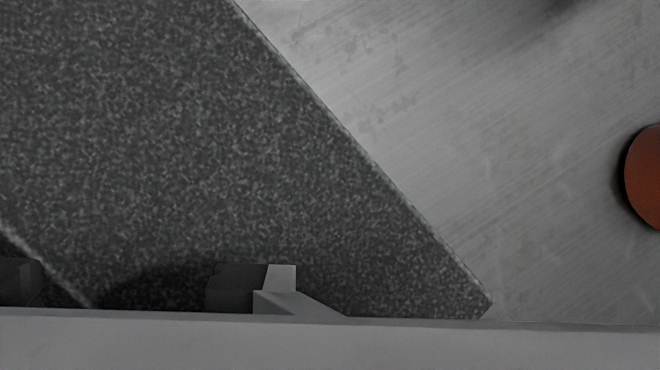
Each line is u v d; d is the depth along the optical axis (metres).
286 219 0.176
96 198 0.164
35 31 0.157
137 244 0.168
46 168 0.161
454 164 0.214
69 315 0.089
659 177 0.212
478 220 0.218
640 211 0.224
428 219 0.214
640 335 0.086
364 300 0.184
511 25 0.214
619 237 0.232
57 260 0.163
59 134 0.161
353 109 0.204
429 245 0.187
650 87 0.229
